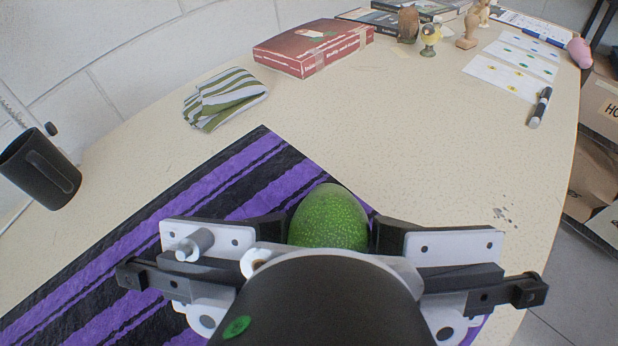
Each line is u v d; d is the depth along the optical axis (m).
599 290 0.687
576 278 0.758
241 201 0.230
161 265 0.085
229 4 0.422
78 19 0.260
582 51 0.327
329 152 0.263
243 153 0.273
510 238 0.171
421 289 0.062
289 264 0.056
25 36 0.215
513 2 0.849
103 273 0.189
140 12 0.323
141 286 0.080
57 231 0.235
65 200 0.260
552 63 0.357
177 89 0.422
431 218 0.197
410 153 0.248
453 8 0.512
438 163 0.234
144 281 0.082
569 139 0.228
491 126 0.259
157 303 0.170
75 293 0.175
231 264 0.086
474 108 0.284
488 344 0.124
